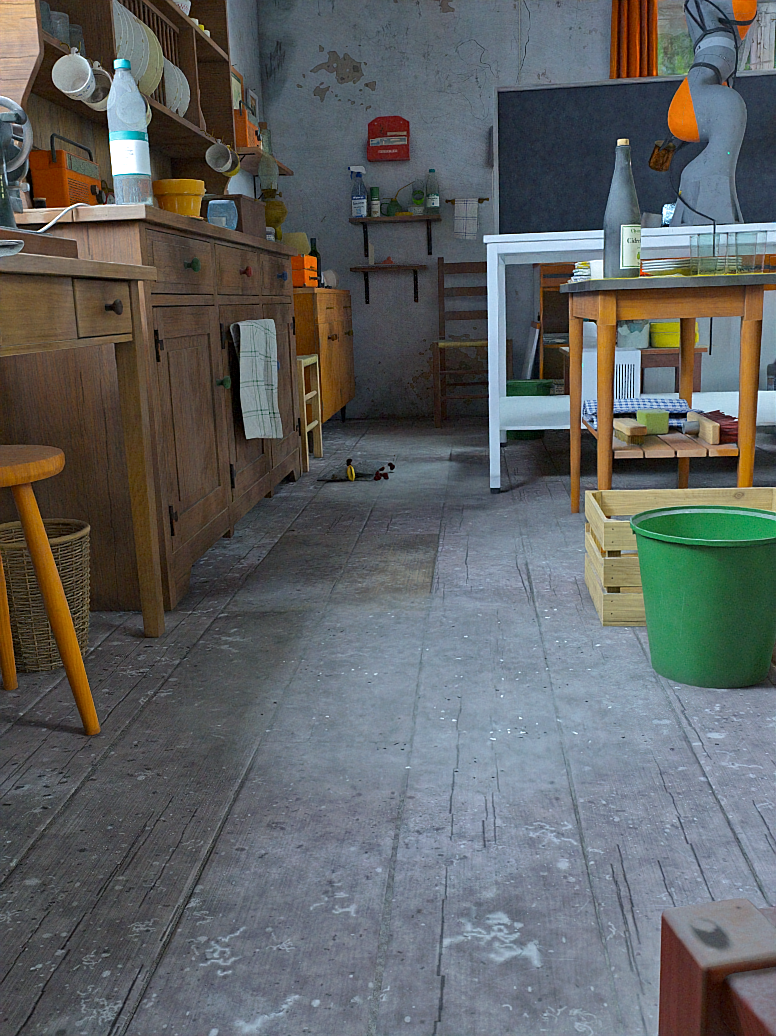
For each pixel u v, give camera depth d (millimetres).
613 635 2000
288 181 5609
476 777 1424
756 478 3608
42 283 1541
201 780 1447
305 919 1110
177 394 2341
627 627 2043
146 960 1049
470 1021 944
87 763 1514
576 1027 932
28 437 2198
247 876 1198
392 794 1385
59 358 2154
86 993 1002
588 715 1624
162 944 1078
